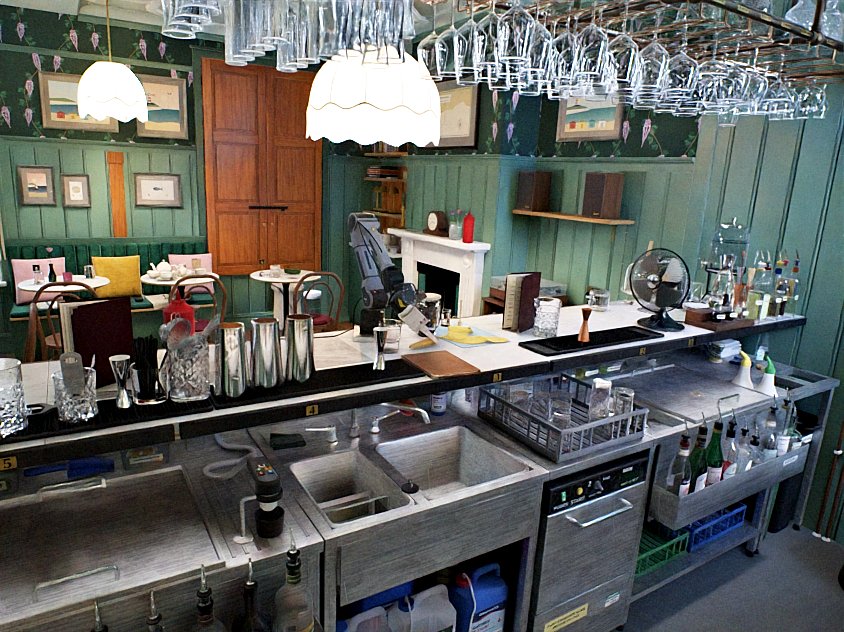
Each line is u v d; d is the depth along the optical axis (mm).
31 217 4723
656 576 2217
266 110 5485
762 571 2502
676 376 2557
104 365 1470
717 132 3071
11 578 1109
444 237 4570
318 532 1340
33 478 1490
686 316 2486
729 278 2544
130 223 5125
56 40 4535
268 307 5983
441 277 4801
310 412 1447
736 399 2286
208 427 1318
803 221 2746
